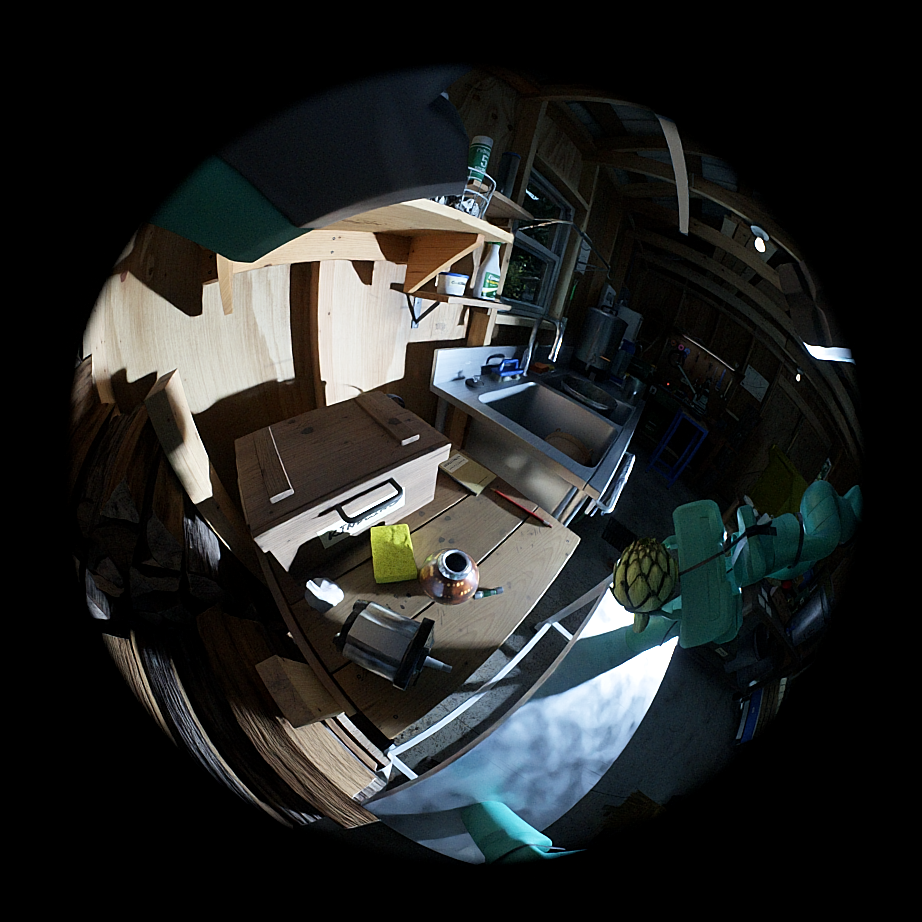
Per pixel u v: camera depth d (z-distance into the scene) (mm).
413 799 126
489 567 437
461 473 608
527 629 1048
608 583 603
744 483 2096
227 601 252
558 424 1038
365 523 402
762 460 1759
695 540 221
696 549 213
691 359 2221
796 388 952
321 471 322
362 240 359
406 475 385
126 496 68
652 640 364
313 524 286
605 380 1384
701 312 1853
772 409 1448
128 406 155
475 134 274
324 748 125
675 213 591
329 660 252
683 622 173
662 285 2091
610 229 1043
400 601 357
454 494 562
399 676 187
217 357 339
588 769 175
